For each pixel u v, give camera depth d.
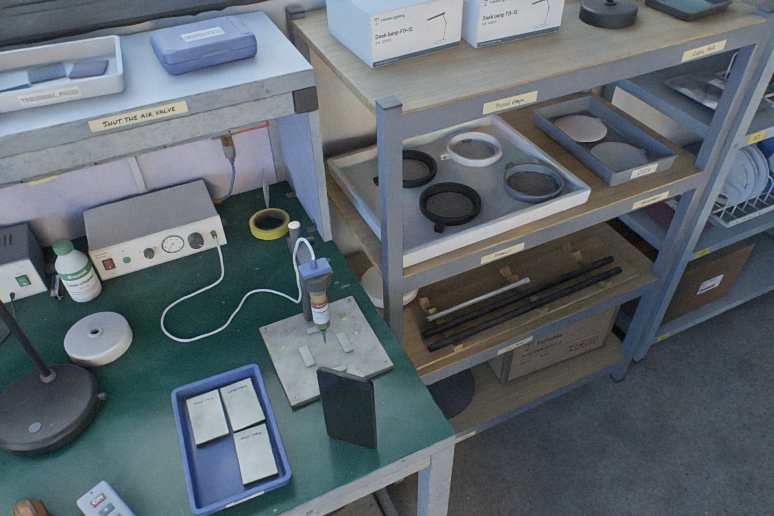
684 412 1.754
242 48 0.930
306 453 0.827
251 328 0.998
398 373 0.924
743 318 2.018
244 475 0.792
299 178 1.183
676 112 1.442
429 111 0.861
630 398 1.793
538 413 1.761
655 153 1.327
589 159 1.289
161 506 0.775
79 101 0.852
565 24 1.064
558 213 1.194
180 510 0.771
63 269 0.994
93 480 0.804
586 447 1.677
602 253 1.578
